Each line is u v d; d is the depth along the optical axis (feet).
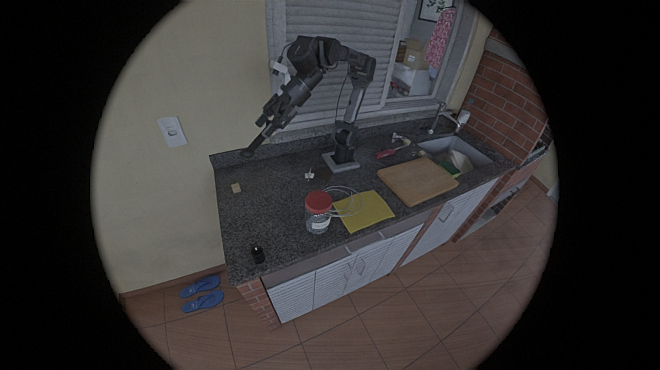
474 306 4.394
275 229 2.237
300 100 1.695
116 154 2.172
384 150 3.363
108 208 2.519
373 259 3.422
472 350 3.664
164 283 4.119
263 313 2.958
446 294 4.614
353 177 2.956
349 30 2.577
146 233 3.125
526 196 7.430
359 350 3.748
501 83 3.539
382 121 3.650
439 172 3.066
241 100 2.511
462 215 4.277
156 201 2.857
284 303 3.025
